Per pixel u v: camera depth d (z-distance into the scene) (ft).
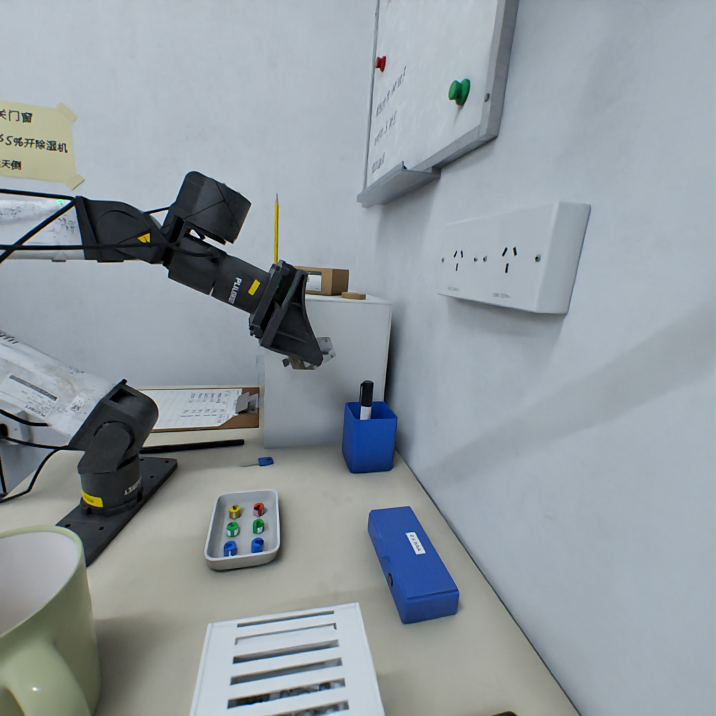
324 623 0.710
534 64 1.053
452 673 0.928
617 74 0.801
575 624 0.896
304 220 2.969
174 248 1.134
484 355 1.281
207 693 0.582
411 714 0.836
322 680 0.612
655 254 0.719
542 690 0.904
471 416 1.358
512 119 1.145
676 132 0.684
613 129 0.809
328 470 1.816
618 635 0.787
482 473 1.286
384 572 1.206
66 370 1.278
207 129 2.640
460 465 1.432
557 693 0.900
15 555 0.812
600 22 0.844
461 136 1.360
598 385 0.840
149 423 1.377
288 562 1.237
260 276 1.332
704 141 0.640
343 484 1.707
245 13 2.516
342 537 1.370
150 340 2.921
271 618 0.712
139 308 2.840
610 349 0.812
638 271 0.752
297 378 1.925
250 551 1.257
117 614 1.018
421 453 1.791
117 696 0.830
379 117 2.401
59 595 0.667
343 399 2.024
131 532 1.321
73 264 2.656
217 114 2.631
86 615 0.758
